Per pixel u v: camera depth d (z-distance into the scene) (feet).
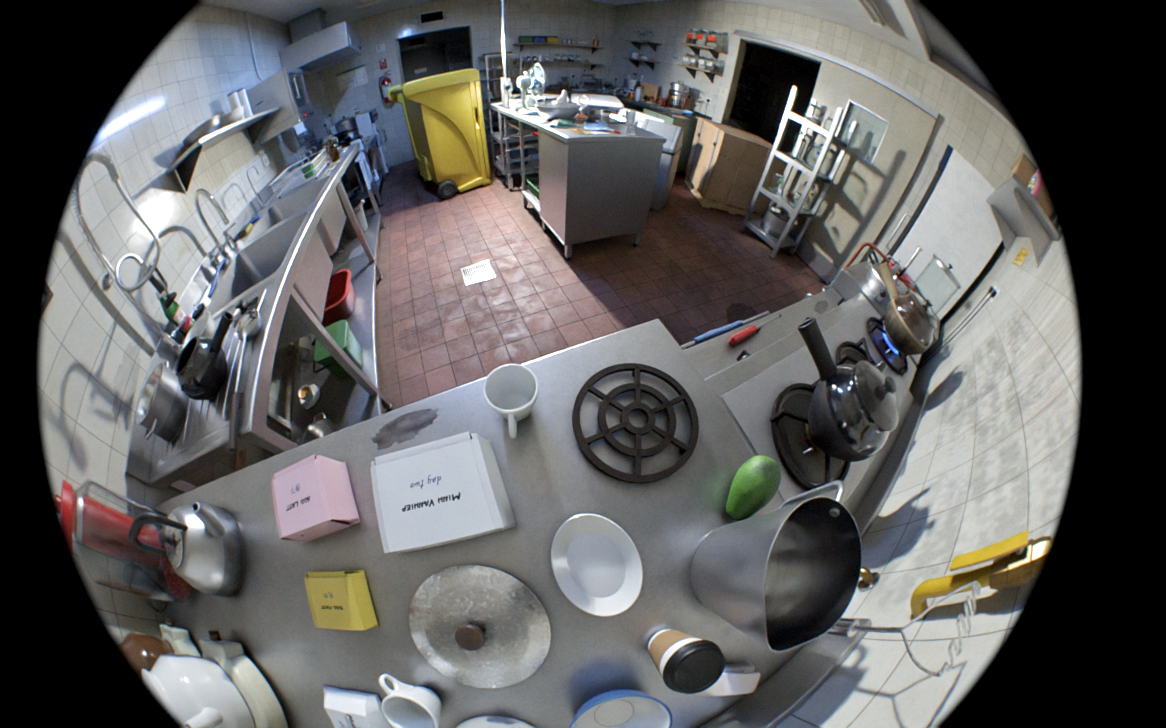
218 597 0.591
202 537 0.592
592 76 10.097
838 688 0.303
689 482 1.226
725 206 8.344
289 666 0.537
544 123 4.633
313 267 2.832
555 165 4.812
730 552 0.779
